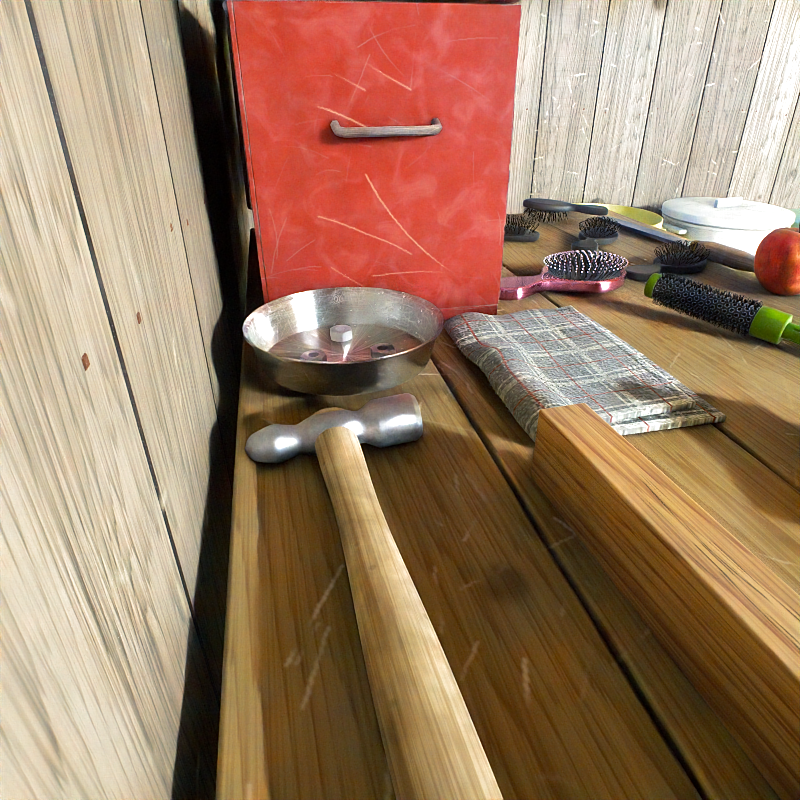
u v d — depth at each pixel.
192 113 0.470
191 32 0.523
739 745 0.197
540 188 1.802
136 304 0.227
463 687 0.220
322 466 0.320
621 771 0.191
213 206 0.559
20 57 0.139
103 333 0.182
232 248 0.735
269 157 0.453
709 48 1.698
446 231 0.513
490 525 0.300
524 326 0.514
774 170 1.944
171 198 0.331
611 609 0.251
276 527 0.300
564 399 0.386
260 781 0.190
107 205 0.201
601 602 0.255
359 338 0.489
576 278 0.626
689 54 1.694
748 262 0.665
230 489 0.450
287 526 0.301
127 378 0.205
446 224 0.510
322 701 0.215
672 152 1.835
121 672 0.162
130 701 0.167
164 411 0.255
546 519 0.304
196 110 0.500
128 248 0.224
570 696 0.216
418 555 0.282
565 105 1.693
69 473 0.143
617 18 1.604
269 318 0.475
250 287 0.654
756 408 0.404
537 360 0.452
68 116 0.170
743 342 0.506
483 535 0.294
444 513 0.309
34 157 0.142
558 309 0.550
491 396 0.423
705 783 0.188
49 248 0.146
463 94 0.460
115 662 0.159
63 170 0.161
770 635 0.183
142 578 0.194
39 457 0.127
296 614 0.251
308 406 0.412
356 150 0.464
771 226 1.519
